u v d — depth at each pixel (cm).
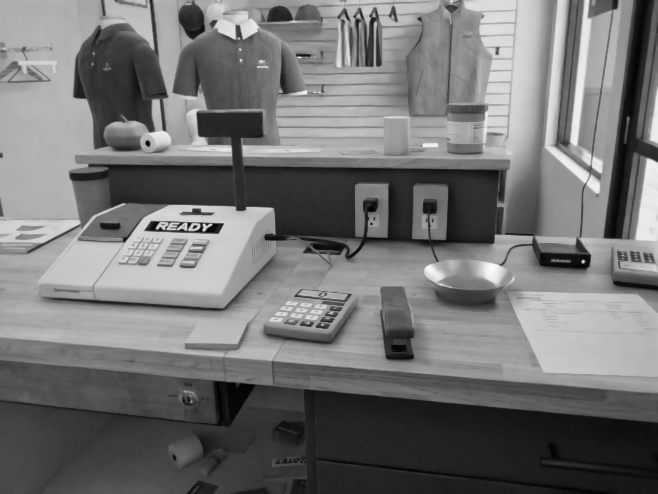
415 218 123.3
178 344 82.4
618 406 69.2
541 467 77.6
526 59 390.6
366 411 80.7
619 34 223.1
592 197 254.3
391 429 80.7
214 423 86.6
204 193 136.5
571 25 359.6
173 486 125.3
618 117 219.9
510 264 112.6
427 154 126.2
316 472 87.8
